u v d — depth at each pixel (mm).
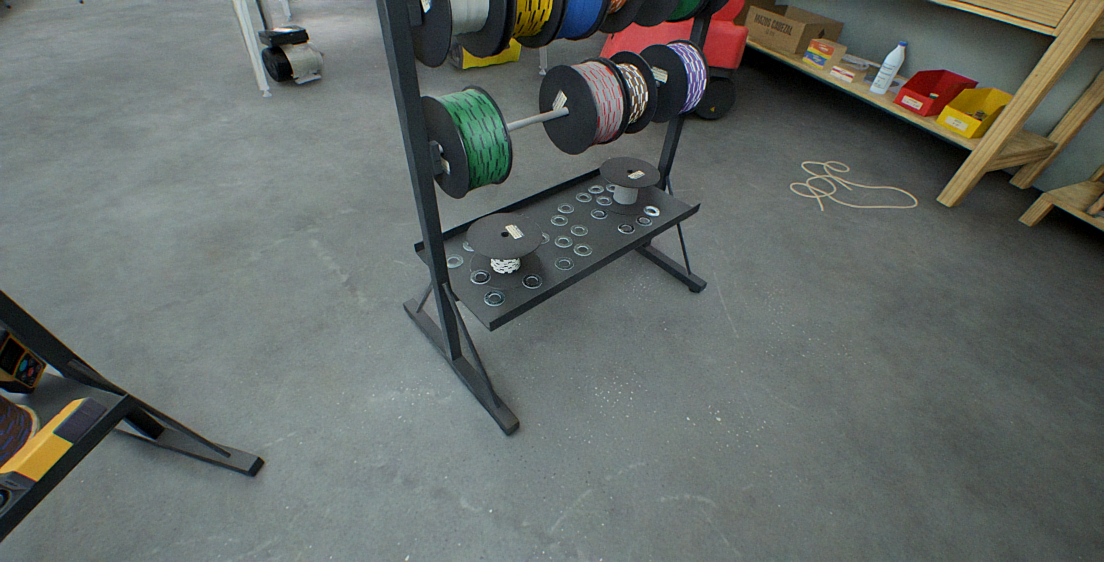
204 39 2458
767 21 2234
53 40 2366
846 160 1762
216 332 957
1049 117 1619
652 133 1831
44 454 484
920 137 1997
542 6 518
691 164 1651
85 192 1314
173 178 1394
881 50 2158
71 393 584
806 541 710
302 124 1719
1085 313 1160
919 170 1742
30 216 1214
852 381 955
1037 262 1325
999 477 802
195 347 925
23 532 646
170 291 1037
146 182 1370
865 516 743
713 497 758
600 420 857
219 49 2339
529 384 909
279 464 757
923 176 1705
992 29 1723
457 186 611
